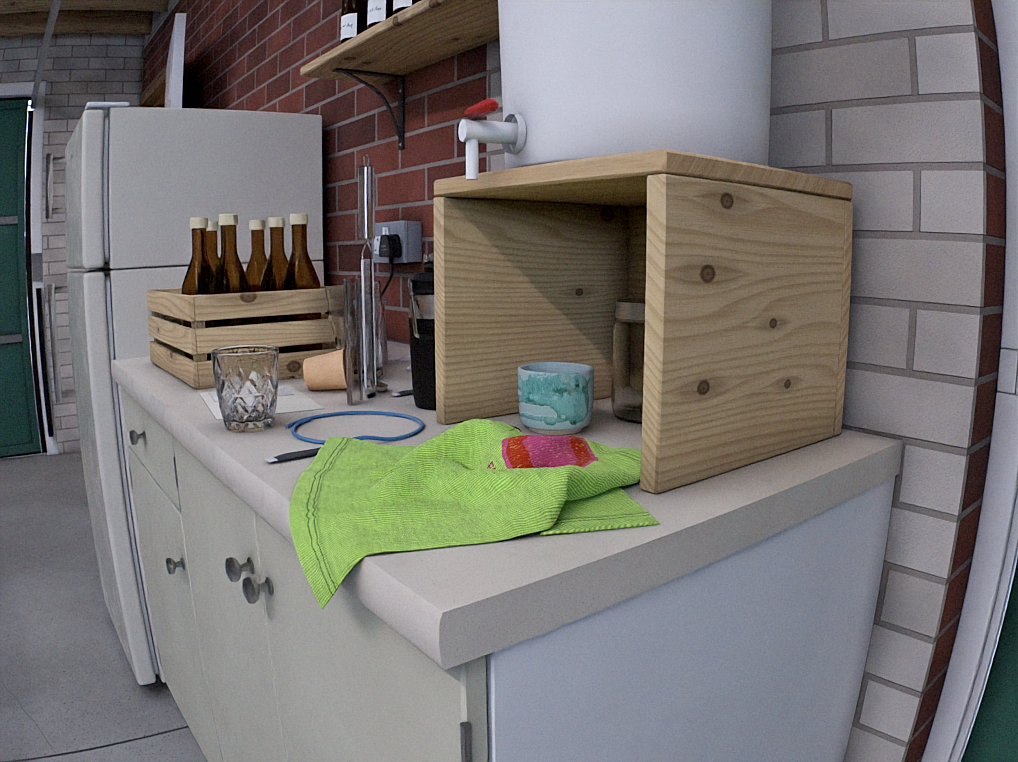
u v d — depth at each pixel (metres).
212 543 0.898
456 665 0.418
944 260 0.707
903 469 0.769
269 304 1.131
